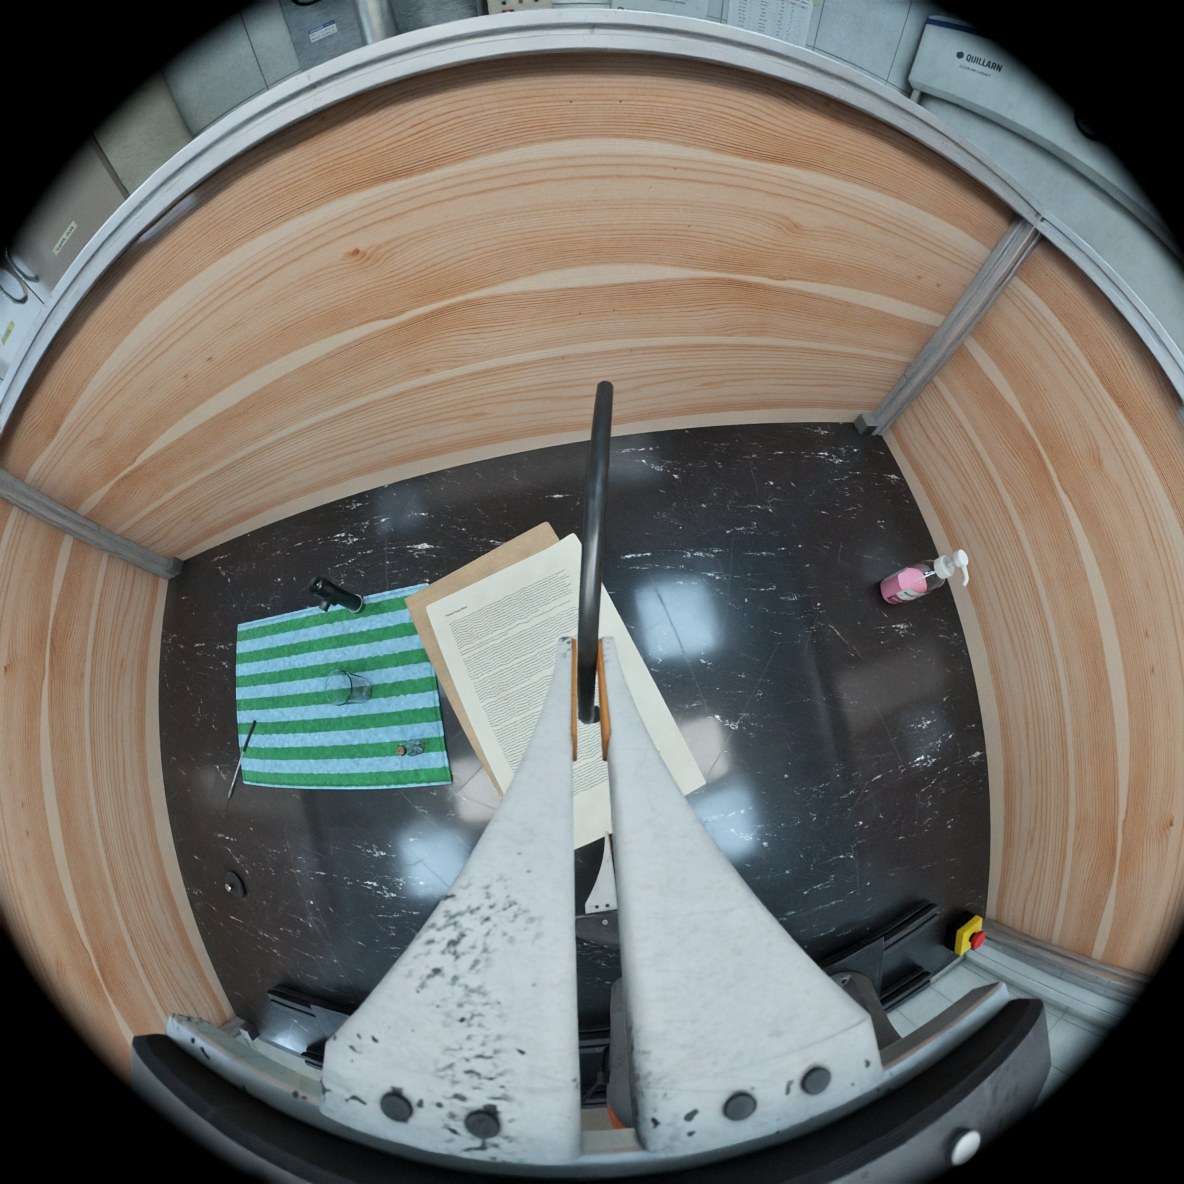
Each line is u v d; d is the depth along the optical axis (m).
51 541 0.235
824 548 0.602
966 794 0.451
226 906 0.381
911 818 0.452
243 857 0.427
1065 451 0.257
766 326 0.445
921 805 0.457
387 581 0.591
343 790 0.487
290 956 0.366
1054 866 0.227
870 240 0.276
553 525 0.616
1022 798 0.355
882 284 0.342
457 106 0.132
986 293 0.269
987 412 0.391
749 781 0.494
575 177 0.228
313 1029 0.300
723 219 0.282
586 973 0.401
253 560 0.610
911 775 0.477
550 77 0.120
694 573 0.590
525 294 0.362
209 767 0.478
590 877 0.456
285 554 0.612
